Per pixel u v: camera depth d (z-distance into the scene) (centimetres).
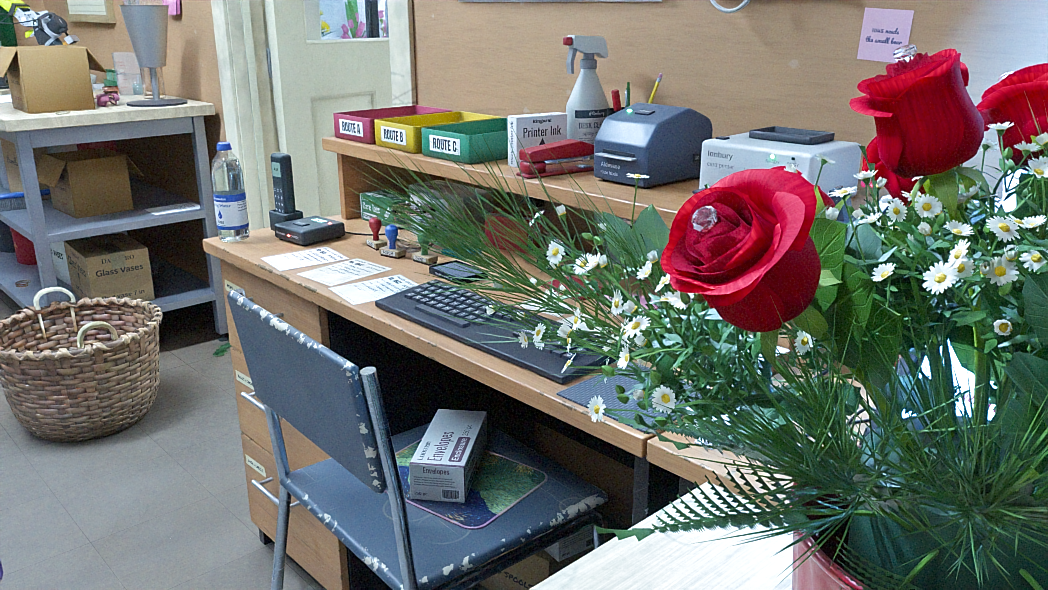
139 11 286.9
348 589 175.3
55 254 336.9
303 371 119.1
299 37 300.2
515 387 114.3
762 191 35.8
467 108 206.0
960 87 39.7
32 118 266.8
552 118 158.4
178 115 296.9
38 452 249.3
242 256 170.3
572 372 113.4
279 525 152.3
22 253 358.0
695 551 78.4
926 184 44.0
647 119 139.0
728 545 79.3
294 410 128.7
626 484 193.8
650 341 41.3
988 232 36.9
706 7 151.8
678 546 79.2
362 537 132.3
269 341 126.0
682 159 142.2
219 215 178.1
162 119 297.4
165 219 305.2
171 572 196.6
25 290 327.2
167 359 314.6
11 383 244.6
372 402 108.0
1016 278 35.1
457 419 155.0
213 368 306.8
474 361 120.3
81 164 298.6
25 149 270.0
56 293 285.9
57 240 282.6
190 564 199.4
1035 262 35.8
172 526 213.9
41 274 282.1
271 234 186.6
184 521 216.0
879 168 61.9
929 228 36.0
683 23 156.1
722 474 91.5
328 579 178.0
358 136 185.7
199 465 242.3
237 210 178.2
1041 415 29.8
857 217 46.1
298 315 161.6
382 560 126.8
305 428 127.7
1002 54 119.0
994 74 120.3
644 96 166.2
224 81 295.6
